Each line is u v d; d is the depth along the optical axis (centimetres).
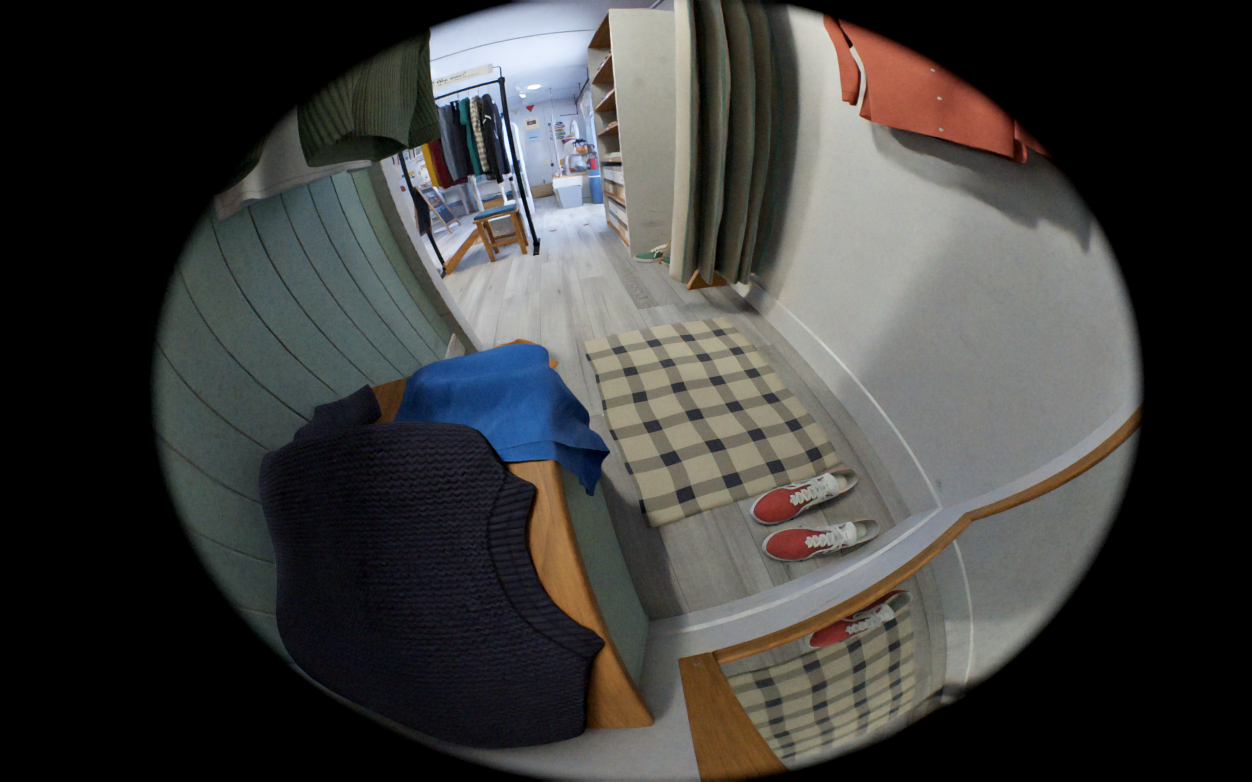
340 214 25.6
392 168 32.8
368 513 11.5
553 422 25.0
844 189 43.4
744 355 88.5
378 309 45.1
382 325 46.6
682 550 52.3
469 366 28.2
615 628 20.0
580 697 6.9
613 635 18.1
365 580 8.1
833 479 51.4
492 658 7.6
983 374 30.4
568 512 20.0
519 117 225.4
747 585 45.4
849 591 27.2
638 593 45.7
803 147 43.8
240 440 9.6
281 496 9.0
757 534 53.4
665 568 49.6
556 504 19.3
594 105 91.4
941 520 34.0
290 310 20.1
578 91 183.5
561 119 251.2
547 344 96.5
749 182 57.7
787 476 61.5
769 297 94.7
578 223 202.3
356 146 11.7
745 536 53.4
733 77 26.3
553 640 10.9
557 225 204.0
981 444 31.7
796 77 21.0
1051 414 14.7
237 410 9.9
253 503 8.4
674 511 57.9
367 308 41.2
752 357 87.8
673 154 91.7
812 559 47.4
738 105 35.8
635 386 81.9
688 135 45.2
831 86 17.5
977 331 29.7
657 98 60.8
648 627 35.5
